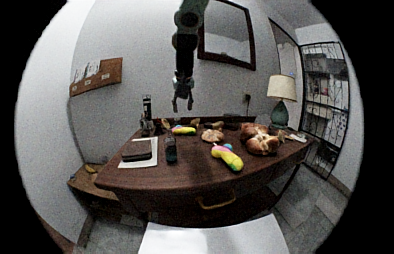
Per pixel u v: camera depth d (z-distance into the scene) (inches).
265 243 3.35
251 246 3.75
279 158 8.67
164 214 21.48
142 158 9.45
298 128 37.74
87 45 11.66
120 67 16.79
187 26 4.21
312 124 30.25
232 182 7.37
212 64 20.92
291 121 45.56
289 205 16.24
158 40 17.01
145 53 17.62
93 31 10.24
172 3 12.69
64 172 11.25
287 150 9.96
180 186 6.70
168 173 8.05
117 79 16.59
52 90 7.14
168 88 21.27
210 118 23.89
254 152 9.95
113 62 16.27
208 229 6.91
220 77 22.22
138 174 7.56
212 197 9.01
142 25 14.46
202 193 8.47
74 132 18.45
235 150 11.61
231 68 21.81
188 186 6.73
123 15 11.32
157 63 19.00
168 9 13.56
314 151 27.78
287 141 12.70
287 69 39.53
